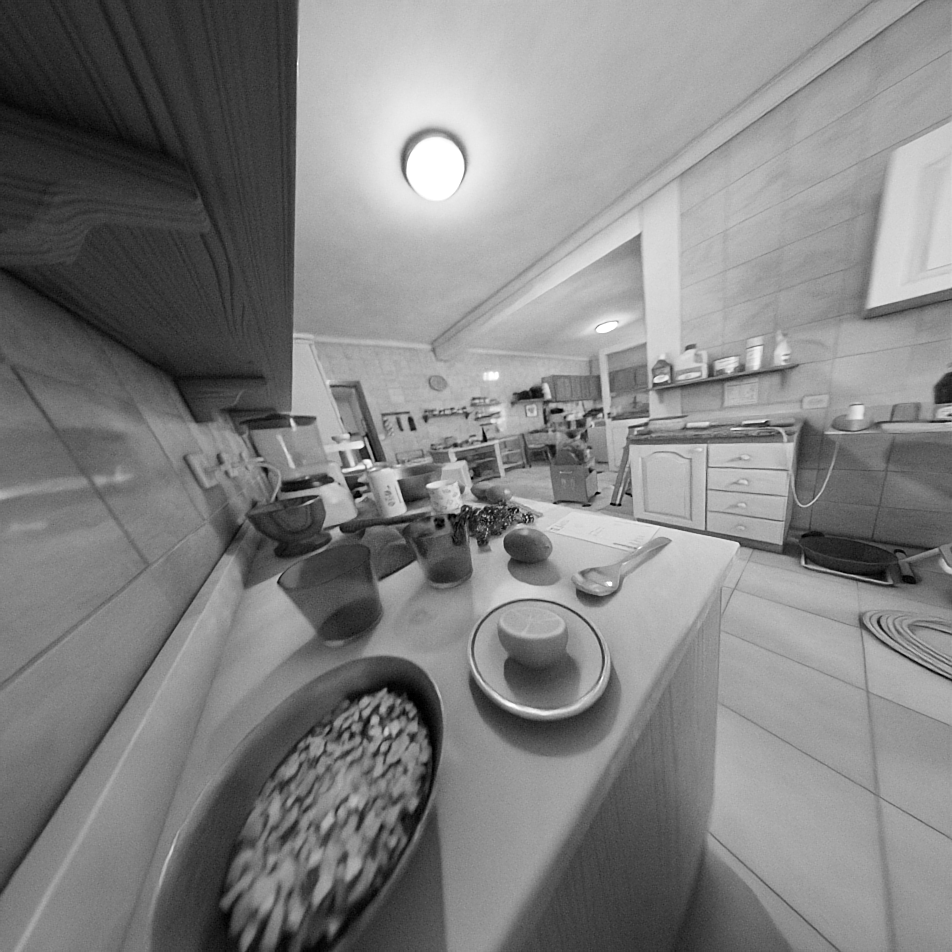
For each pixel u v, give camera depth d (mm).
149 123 145
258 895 102
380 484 608
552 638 188
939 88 902
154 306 308
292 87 138
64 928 96
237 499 646
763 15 905
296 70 133
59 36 113
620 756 154
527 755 153
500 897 108
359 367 3297
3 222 131
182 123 147
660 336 1736
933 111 920
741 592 1121
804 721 666
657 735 228
